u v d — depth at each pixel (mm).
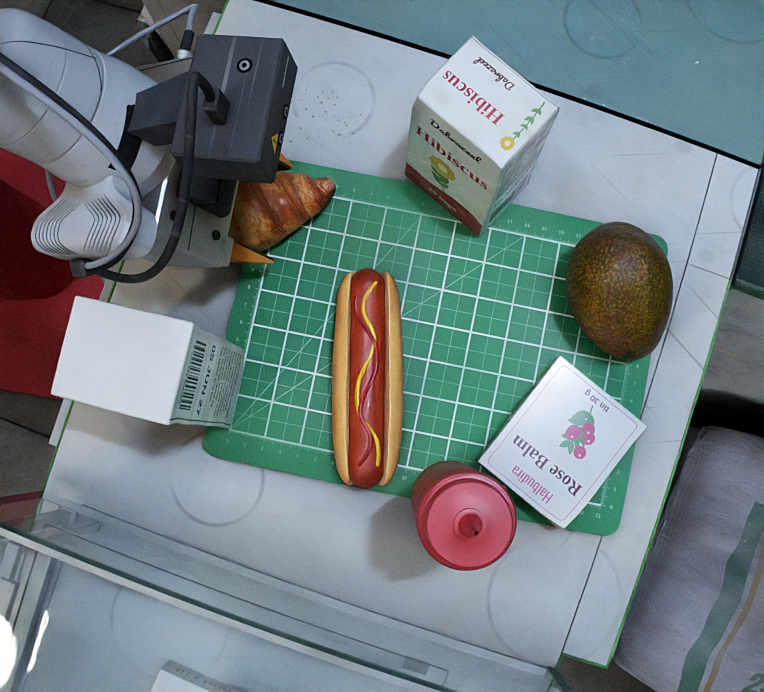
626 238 569
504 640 621
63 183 1583
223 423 612
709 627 1111
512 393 633
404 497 631
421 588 625
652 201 651
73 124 388
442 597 624
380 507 631
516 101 521
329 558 627
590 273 573
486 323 638
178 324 502
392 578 626
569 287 595
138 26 1627
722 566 1131
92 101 443
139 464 634
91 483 633
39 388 1547
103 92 449
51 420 1556
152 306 645
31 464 1549
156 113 447
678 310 643
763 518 1114
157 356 501
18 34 407
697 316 643
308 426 632
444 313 639
